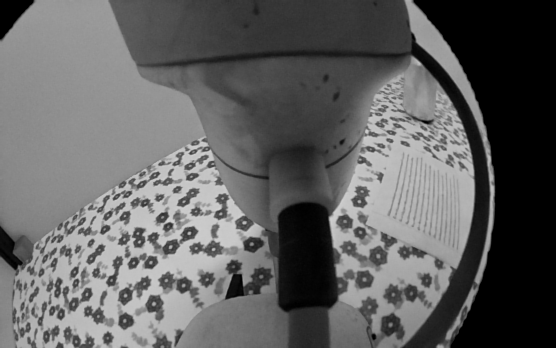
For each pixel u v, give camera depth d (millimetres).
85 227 246
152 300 156
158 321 141
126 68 221
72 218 270
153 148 298
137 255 193
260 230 180
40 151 209
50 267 208
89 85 207
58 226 267
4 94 137
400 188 164
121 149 273
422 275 104
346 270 133
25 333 136
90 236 230
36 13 97
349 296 120
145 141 286
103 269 189
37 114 185
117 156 275
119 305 157
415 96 209
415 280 105
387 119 251
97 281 180
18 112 165
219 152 52
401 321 91
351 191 182
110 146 263
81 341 133
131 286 169
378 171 188
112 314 151
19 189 209
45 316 155
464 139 171
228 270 161
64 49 163
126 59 214
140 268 181
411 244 124
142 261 186
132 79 233
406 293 102
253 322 55
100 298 165
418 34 244
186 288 158
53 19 126
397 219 145
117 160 278
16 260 217
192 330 64
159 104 269
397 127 232
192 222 206
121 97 238
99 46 187
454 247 100
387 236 139
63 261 211
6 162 181
